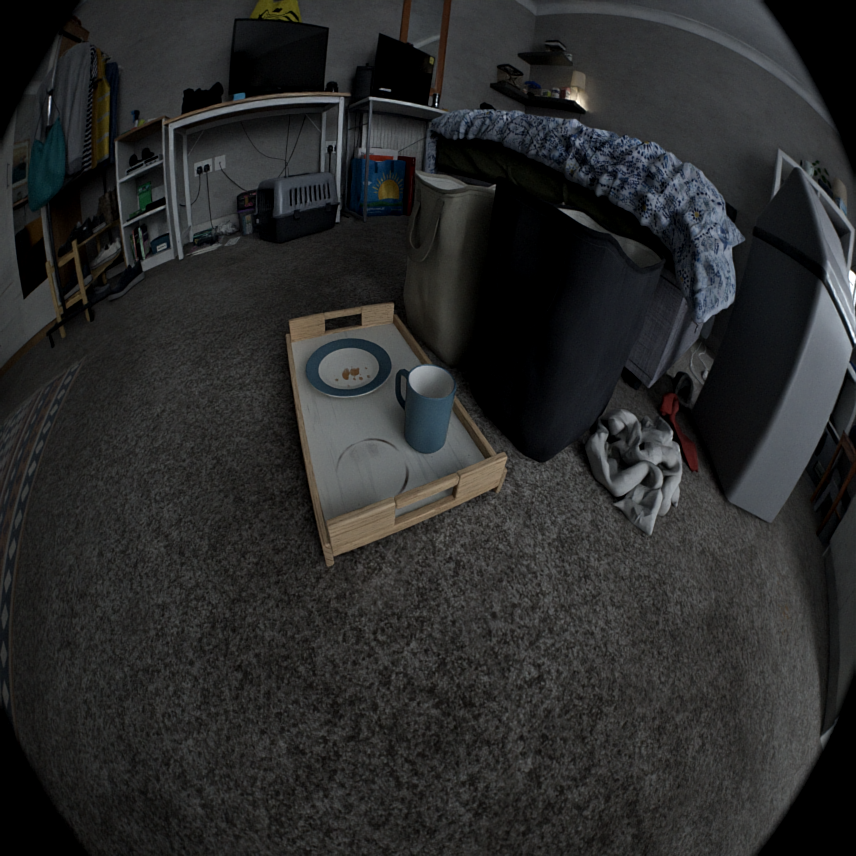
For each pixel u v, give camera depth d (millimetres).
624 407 745
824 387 212
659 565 416
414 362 684
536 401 491
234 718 227
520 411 524
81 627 186
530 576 405
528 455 563
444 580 393
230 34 950
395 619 350
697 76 818
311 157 1869
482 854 164
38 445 322
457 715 278
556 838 165
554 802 198
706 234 428
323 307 898
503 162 992
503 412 561
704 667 270
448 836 181
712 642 296
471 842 175
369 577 383
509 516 474
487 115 970
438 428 476
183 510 386
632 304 424
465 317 677
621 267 352
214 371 632
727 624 309
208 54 948
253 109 1282
